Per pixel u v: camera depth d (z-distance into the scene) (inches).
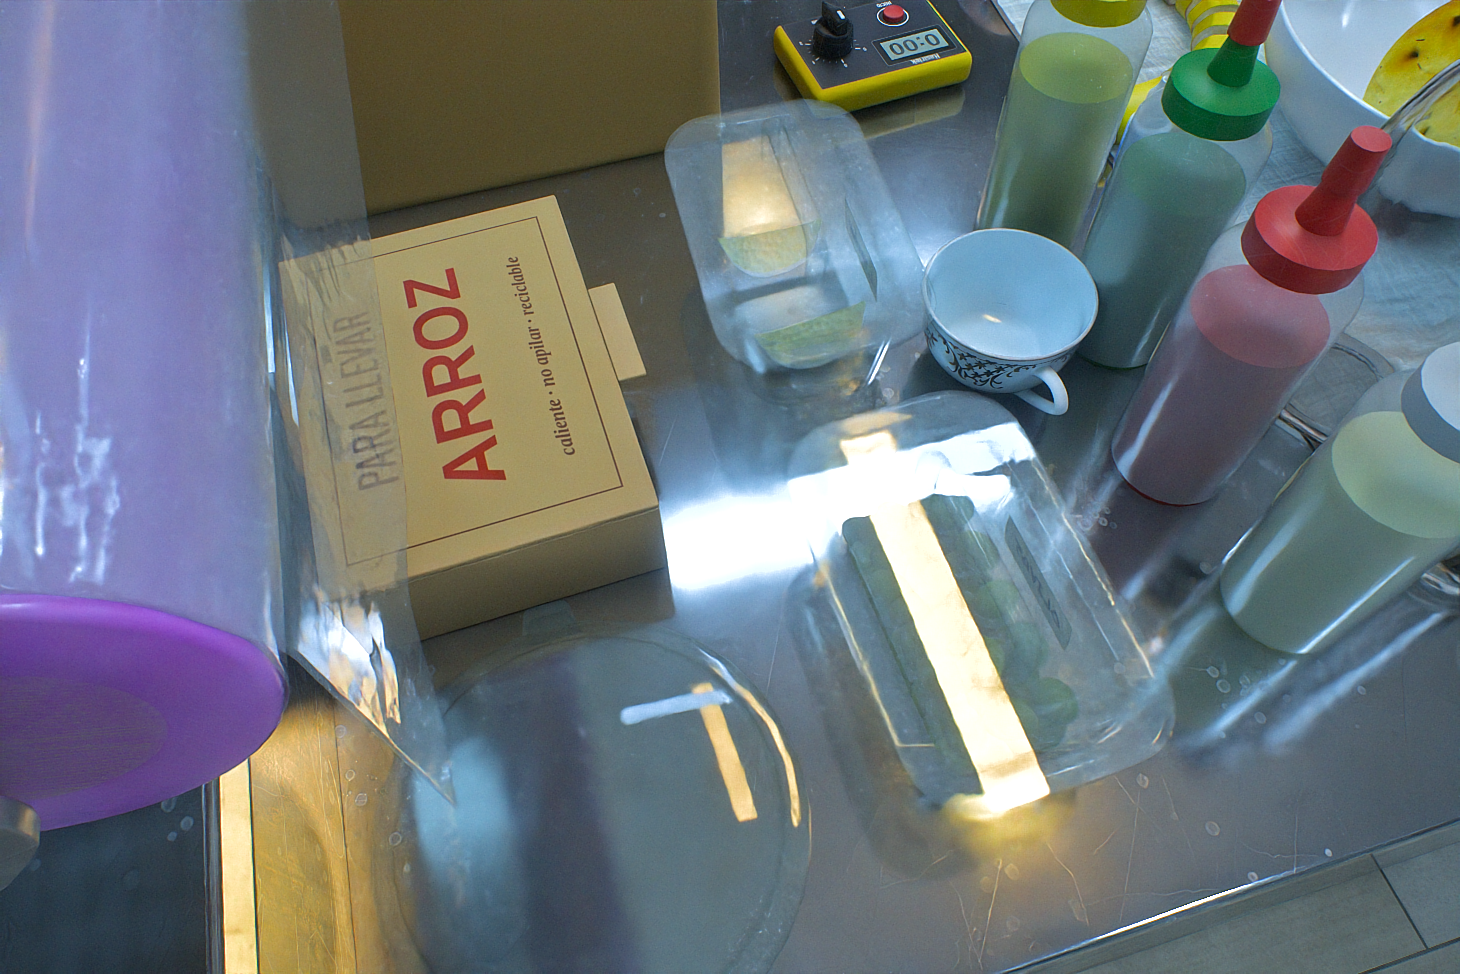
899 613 17.44
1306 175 24.35
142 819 12.25
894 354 21.86
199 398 5.64
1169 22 27.52
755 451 20.66
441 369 18.95
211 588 5.08
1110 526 19.56
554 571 18.09
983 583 17.97
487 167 24.24
